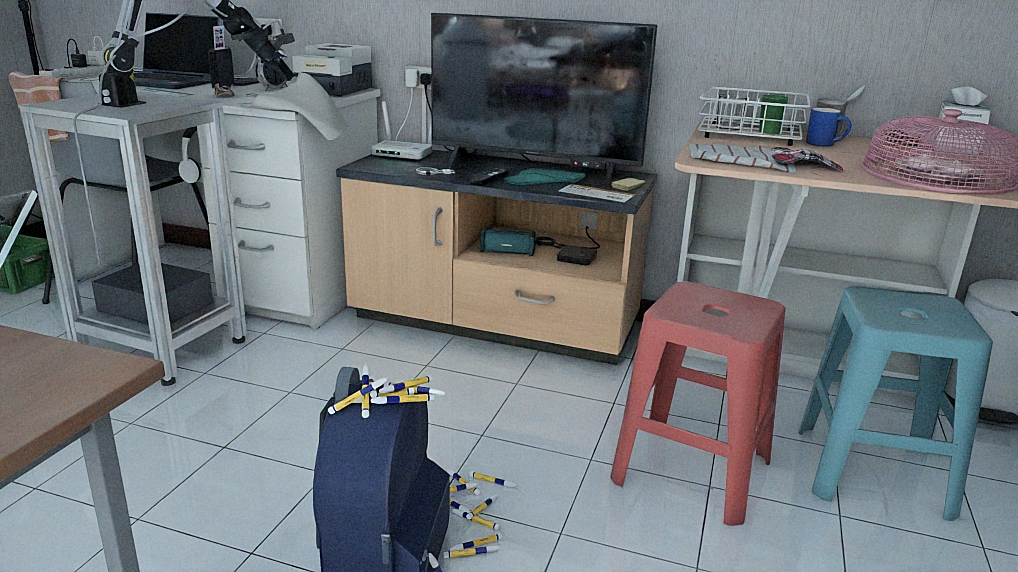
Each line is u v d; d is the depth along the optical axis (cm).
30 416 77.0
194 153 305.0
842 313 191.6
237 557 161.7
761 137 225.9
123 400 83.5
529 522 174.9
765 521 177.8
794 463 199.4
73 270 228.7
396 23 269.8
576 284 235.4
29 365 86.5
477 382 233.1
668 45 242.7
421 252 249.5
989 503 186.6
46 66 326.7
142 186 203.9
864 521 178.9
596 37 231.7
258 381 229.5
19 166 322.0
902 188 176.0
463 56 247.4
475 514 173.9
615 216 264.2
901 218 235.6
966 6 213.4
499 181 239.8
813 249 247.3
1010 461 203.4
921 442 175.9
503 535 170.6
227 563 160.0
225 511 175.0
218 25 275.6
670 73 245.5
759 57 235.3
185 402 217.4
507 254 251.3
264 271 257.4
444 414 215.9
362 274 260.2
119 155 244.9
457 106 254.1
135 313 229.2
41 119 207.3
